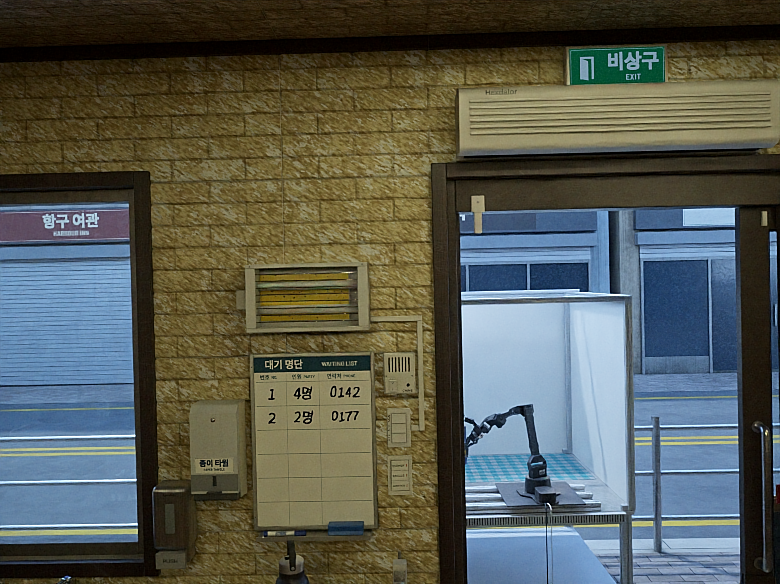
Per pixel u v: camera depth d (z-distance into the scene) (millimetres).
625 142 2009
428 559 2178
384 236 2167
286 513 2172
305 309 2107
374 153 2167
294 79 2166
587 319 4165
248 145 2172
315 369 2164
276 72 2167
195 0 1840
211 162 2176
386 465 2179
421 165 2162
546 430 4601
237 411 2087
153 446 2170
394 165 2165
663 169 2125
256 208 2174
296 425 2168
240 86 2171
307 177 2172
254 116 2172
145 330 2165
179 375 2187
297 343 2177
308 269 2143
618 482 3670
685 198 2170
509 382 4595
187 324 2184
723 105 1995
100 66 2178
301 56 2164
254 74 2168
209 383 2185
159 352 2187
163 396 2189
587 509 3447
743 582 2266
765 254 2222
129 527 4791
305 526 2168
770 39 2130
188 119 2175
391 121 2169
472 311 4586
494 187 2182
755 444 2231
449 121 2158
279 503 2172
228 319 2181
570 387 4569
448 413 2149
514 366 4594
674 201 2171
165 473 2192
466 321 4586
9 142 2195
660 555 4658
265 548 2188
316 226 2171
